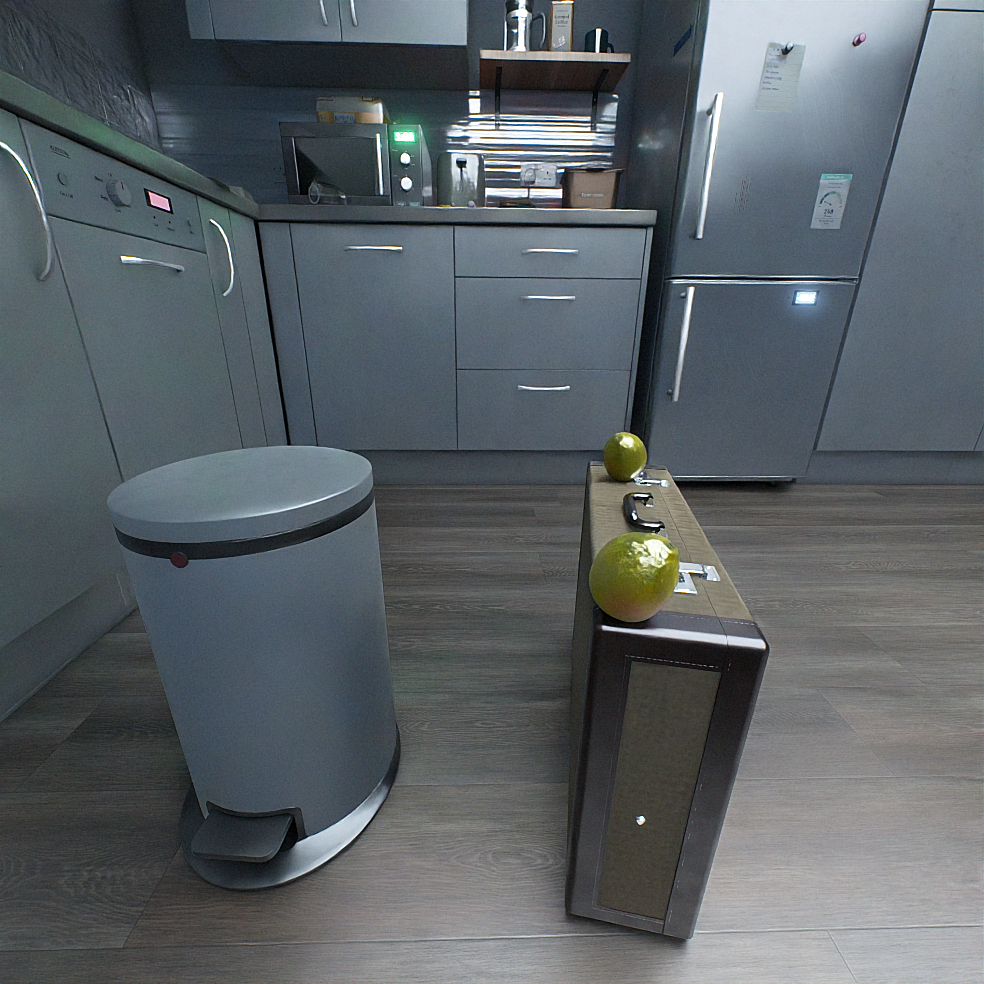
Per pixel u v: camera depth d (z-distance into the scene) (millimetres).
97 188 811
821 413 1586
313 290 1464
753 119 1285
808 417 1588
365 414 1606
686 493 1692
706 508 1557
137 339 906
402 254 1434
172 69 1732
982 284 1508
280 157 1823
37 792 609
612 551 341
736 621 361
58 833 561
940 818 587
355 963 450
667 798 401
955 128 1355
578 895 466
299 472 495
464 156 1480
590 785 412
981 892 511
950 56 1295
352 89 1761
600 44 1620
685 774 389
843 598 1055
